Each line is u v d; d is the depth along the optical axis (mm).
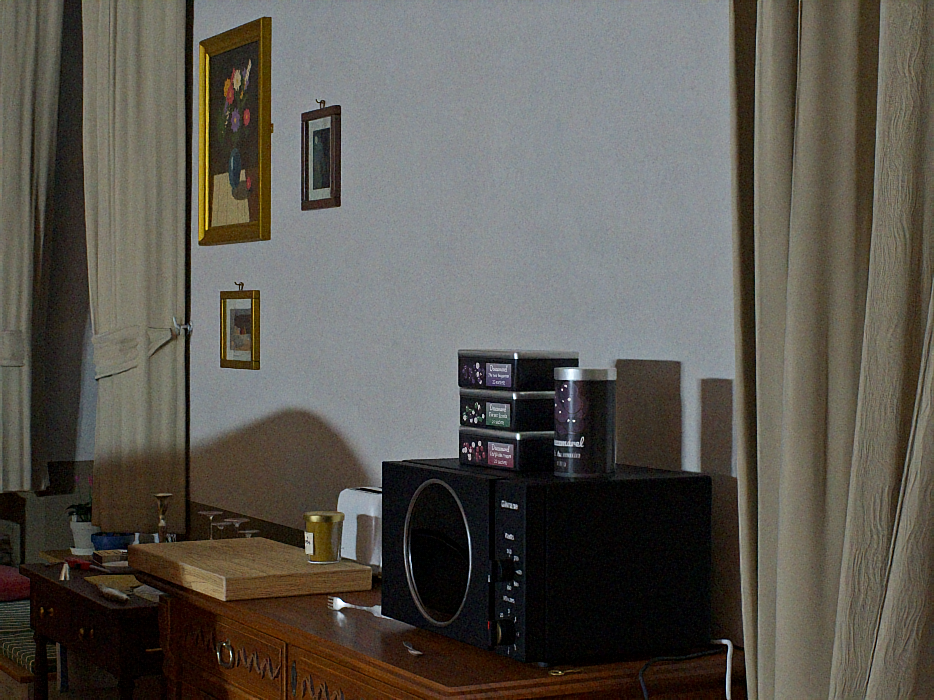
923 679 2269
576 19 3256
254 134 4611
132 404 5060
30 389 6220
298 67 4380
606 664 2679
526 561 2605
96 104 5236
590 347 3218
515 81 3451
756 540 2490
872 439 2248
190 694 3572
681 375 2972
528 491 2604
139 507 5068
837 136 2359
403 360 3879
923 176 2225
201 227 4918
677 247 2981
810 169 2352
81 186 6455
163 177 5027
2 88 6088
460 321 3650
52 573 4730
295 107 4397
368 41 4029
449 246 3691
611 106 3155
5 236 6137
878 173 2223
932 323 2156
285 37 4451
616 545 2676
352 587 3377
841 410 2368
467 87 3621
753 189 2505
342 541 3593
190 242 5062
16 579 5991
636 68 3086
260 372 4603
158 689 5165
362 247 4060
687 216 2955
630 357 3105
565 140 3291
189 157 5067
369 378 4030
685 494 2733
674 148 2987
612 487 2671
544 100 3356
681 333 2972
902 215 2221
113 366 5066
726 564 2865
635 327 3091
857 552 2265
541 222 3367
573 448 2708
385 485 3009
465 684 2526
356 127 4087
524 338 3424
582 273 3241
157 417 5054
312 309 4309
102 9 5085
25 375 6212
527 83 3411
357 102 4081
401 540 2957
